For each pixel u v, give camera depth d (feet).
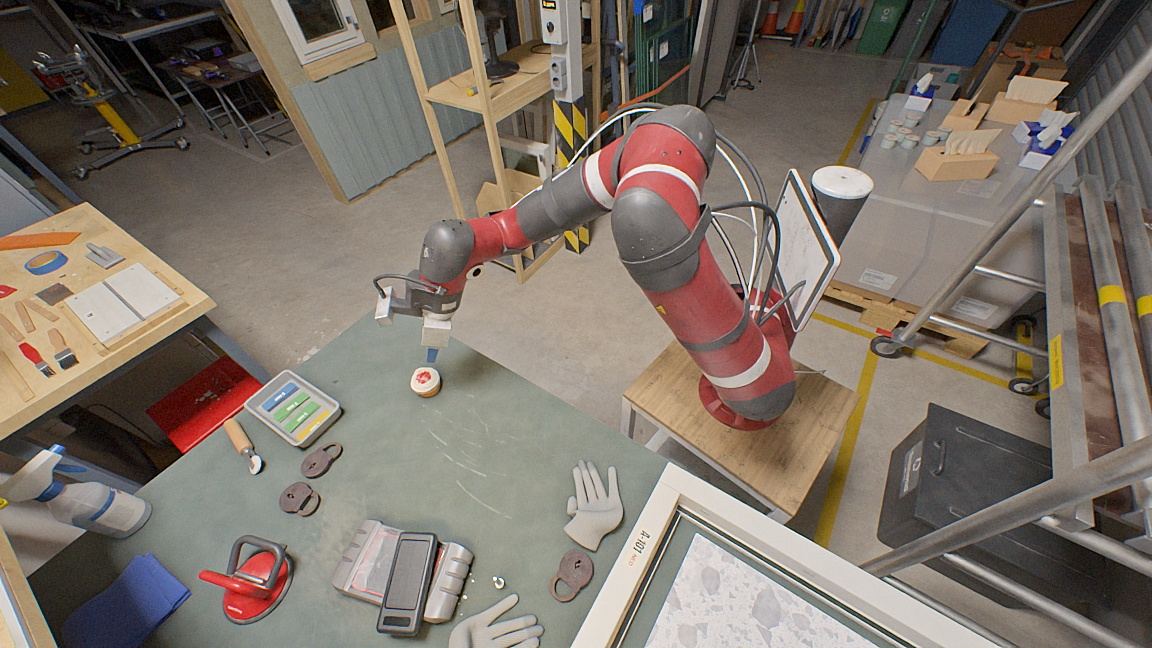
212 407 5.068
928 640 2.001
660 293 1.698
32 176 11.171
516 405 3.178
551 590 2.344
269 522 2.719
